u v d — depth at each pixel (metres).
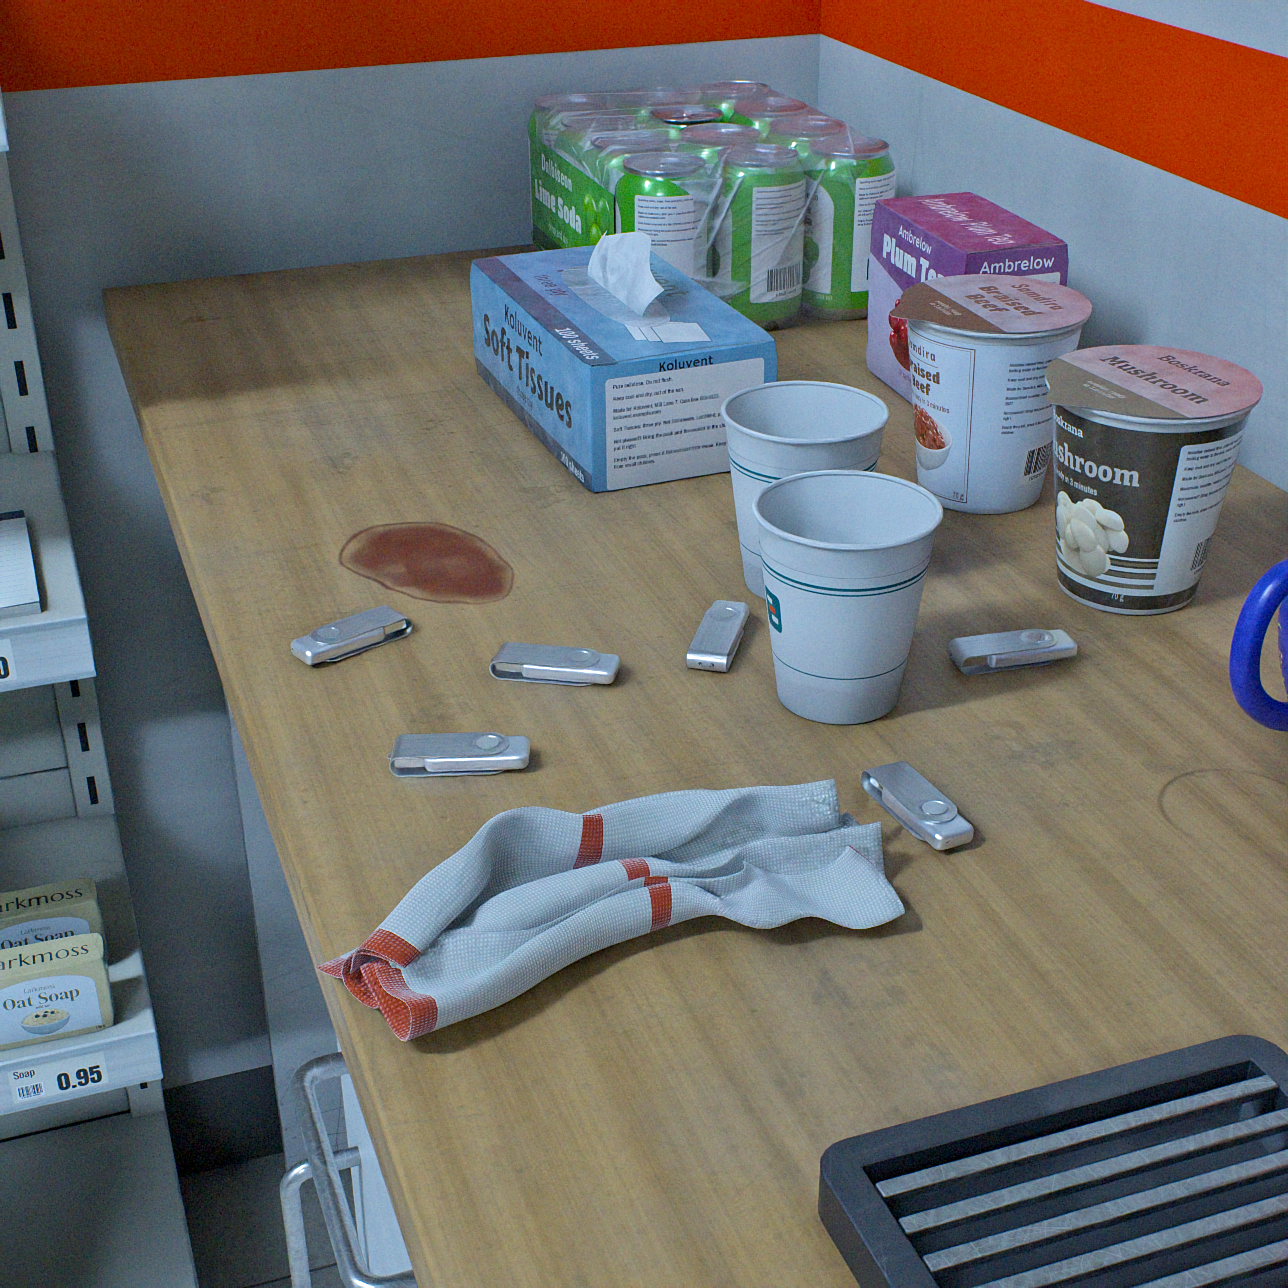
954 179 1.317
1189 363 0.881
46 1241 1.518
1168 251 1.091
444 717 0.803
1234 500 1.004
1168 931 0.665
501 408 1.134
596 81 1.437
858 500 0.811
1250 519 0.982
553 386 1.040
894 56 1.370
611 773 0.762
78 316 1.382
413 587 0.914
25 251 1.348
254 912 1.620
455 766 0.758
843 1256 0.522
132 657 1.519
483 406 1.137
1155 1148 0.534
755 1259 0.530
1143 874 0.696
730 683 0.828
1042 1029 0.618
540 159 1.356
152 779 1.575
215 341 1.249
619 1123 0.579
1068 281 1.198
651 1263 0.529
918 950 0.656
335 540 0.965
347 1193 1.755
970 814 0.733
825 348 1.229
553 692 0.822
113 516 1.460
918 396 0.978
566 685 0.827
